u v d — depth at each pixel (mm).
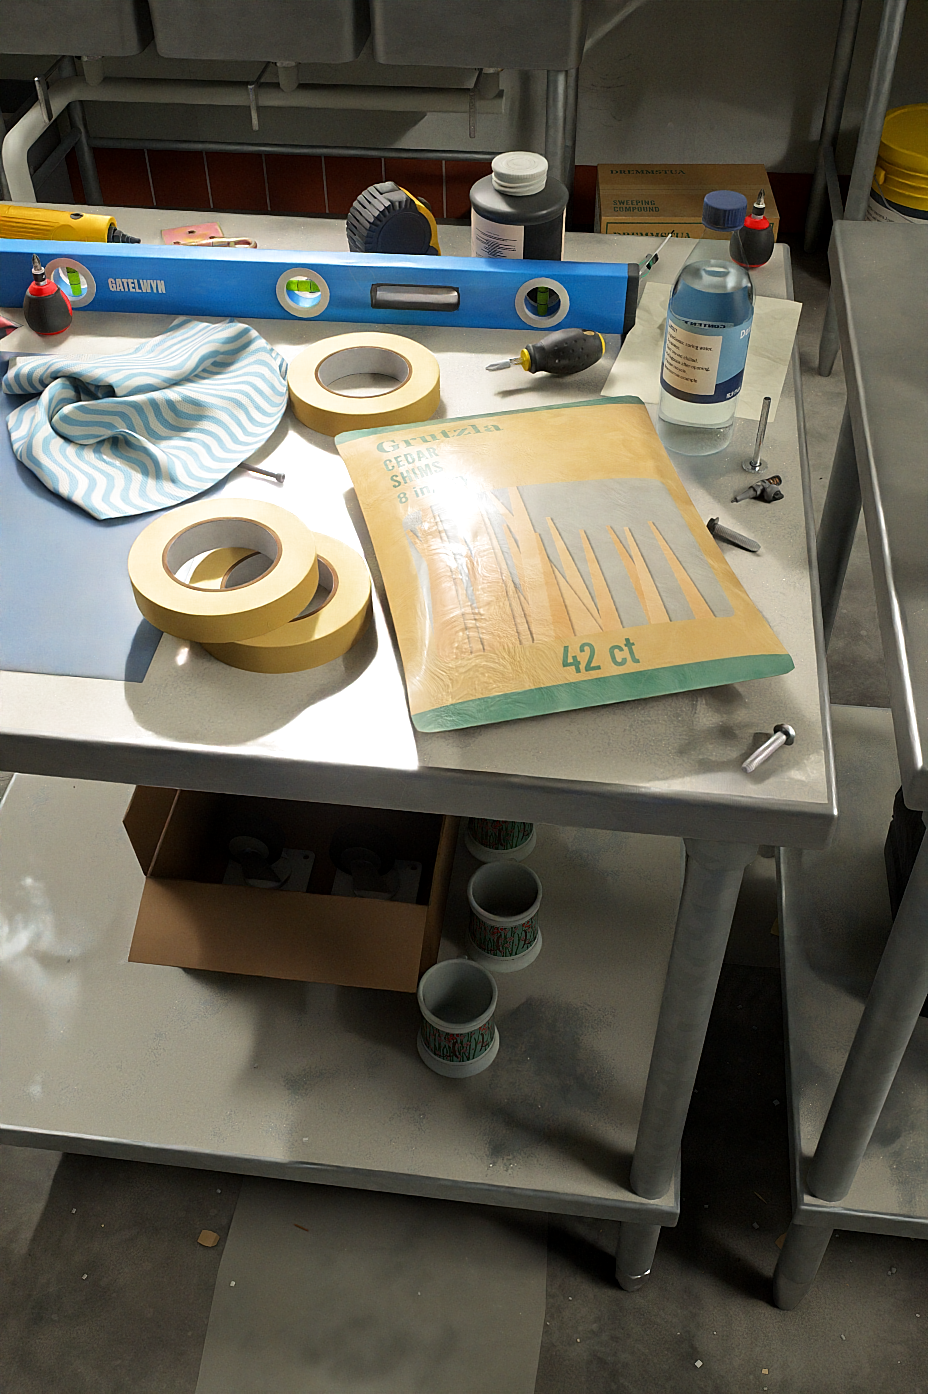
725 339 1028
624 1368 1446
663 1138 1236
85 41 2639
